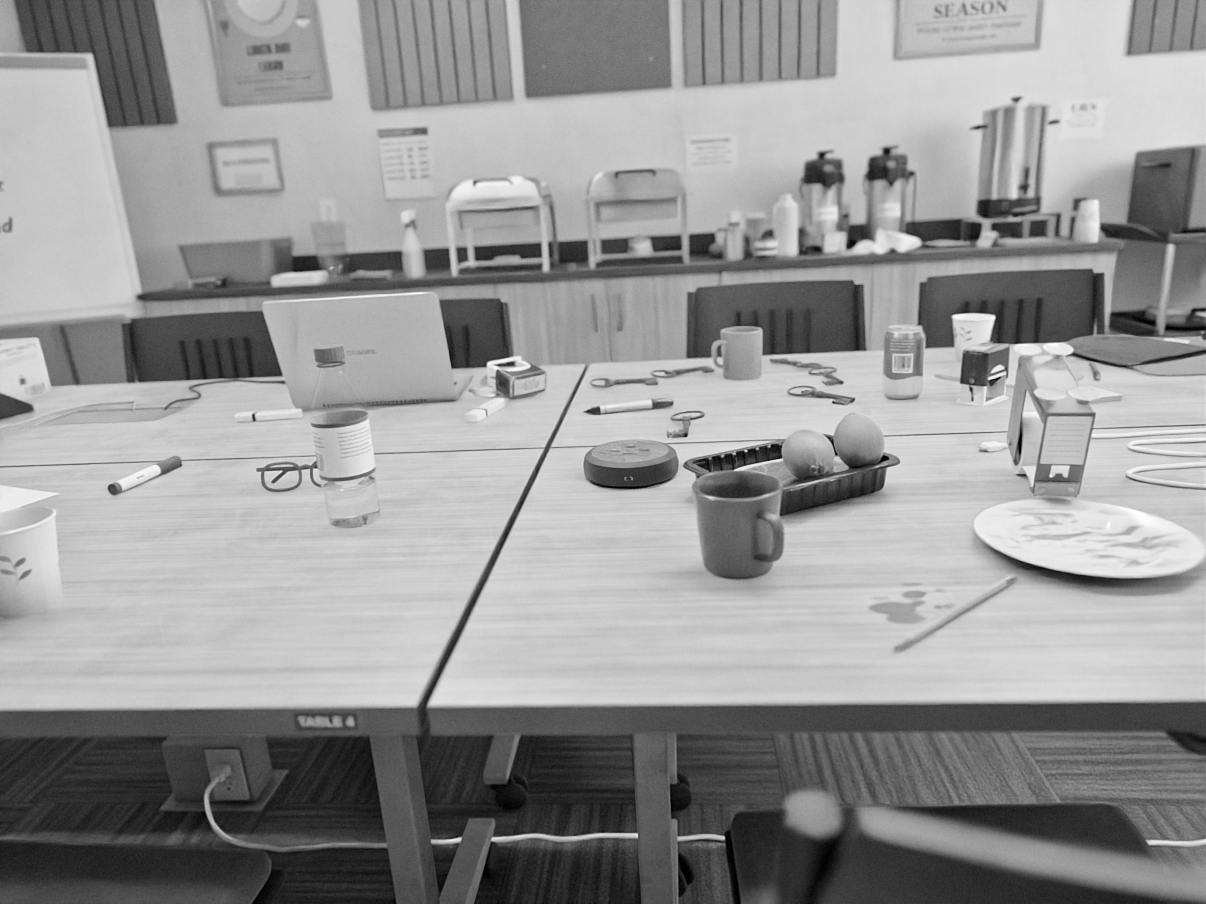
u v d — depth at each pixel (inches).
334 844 59.79
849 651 26.42
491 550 35.89
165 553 37.72
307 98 136.88
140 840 61.75
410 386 63.55
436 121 136.93
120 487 46.53
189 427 61.17
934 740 67.54
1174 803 59.31
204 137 140.34
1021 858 11.43
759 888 31.10
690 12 128.91
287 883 56.92
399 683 26.14
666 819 39.01
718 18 128.87
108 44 136.56
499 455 49.63
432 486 44.74
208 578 34.77
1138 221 128.07
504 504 41.37
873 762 65.39
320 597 32.41
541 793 64.16
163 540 39.31
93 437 59.90
